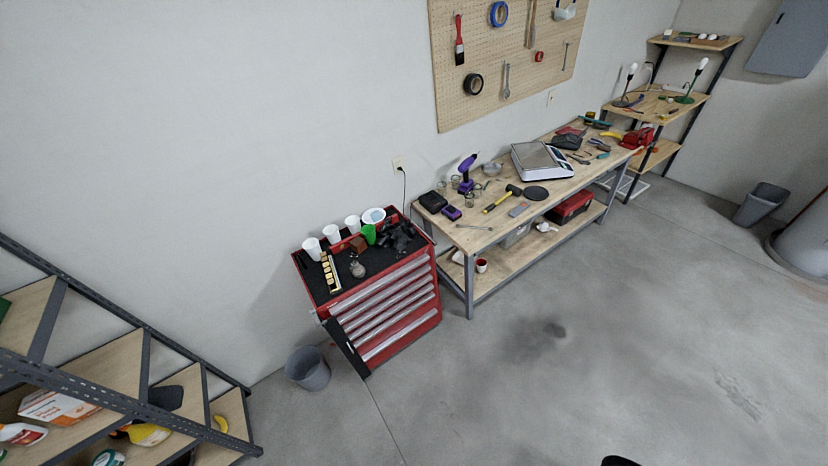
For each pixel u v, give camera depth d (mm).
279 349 2081
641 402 1796
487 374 2006
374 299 1548
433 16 1408
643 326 2127
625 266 2510
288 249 1679
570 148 2234
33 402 1011
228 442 1557
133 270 1291
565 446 1683
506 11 1563
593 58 2307
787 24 2104
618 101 2731
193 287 1485
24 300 1038
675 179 3238
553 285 2452
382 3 1277
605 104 2761
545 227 2522
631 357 1986
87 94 945
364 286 1484
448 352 2143
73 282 1155
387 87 1493
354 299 1449
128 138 1054
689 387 1825
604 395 1843
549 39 1907
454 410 1872
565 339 2120
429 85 1622
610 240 2732
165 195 1209
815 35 2030
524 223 1936
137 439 1338
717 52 2524
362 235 1682
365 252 1628
